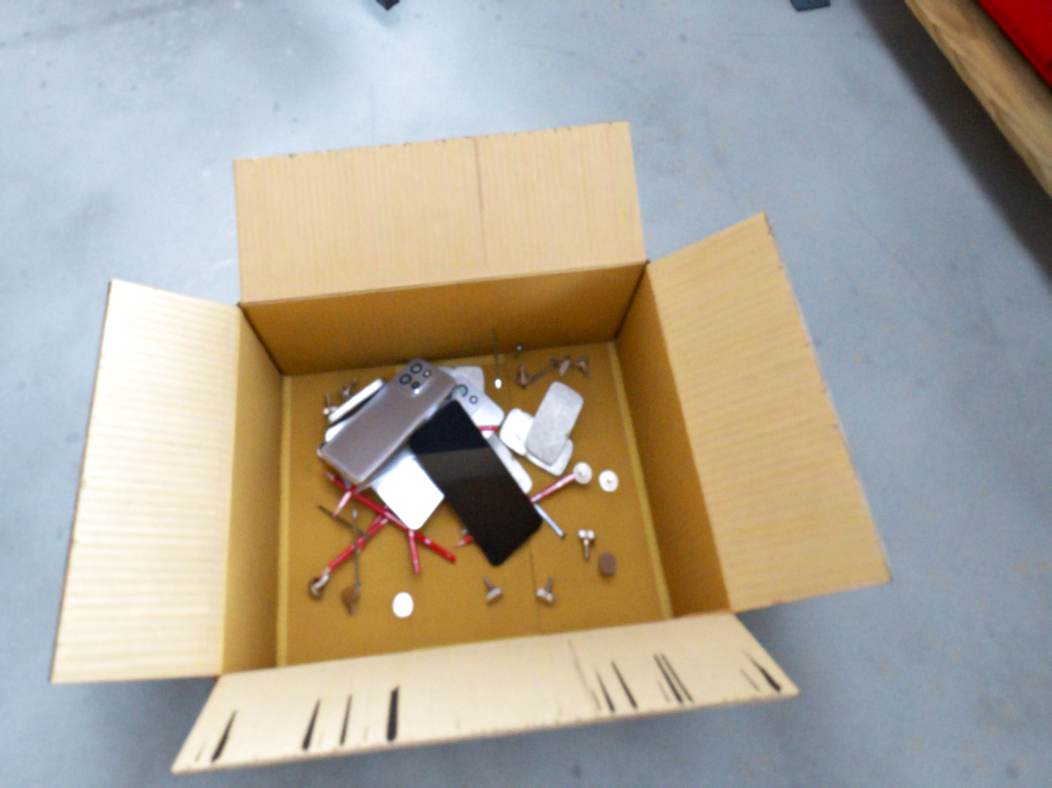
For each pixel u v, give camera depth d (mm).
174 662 675
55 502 1024
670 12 1496
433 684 638
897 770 845
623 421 1040
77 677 620
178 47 1478
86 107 1401
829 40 1444
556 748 864
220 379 826
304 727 593
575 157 900
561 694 601
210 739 590
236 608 765
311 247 886
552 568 950
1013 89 1154
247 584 812
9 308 1182
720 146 1316
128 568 681
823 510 683
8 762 870
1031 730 862
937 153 1296
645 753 859
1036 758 848
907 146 1306
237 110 1388
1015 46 1201
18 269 1220
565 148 900
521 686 620
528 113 1367
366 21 1504
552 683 620
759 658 625
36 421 1084
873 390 1078
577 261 894
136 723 887
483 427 999
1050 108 1132
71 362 1131
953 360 1098
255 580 845
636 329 973
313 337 980
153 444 744
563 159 899
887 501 997
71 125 1379
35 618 949
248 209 886
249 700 644
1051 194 1067
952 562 957
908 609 930
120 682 910
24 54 1479
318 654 908
